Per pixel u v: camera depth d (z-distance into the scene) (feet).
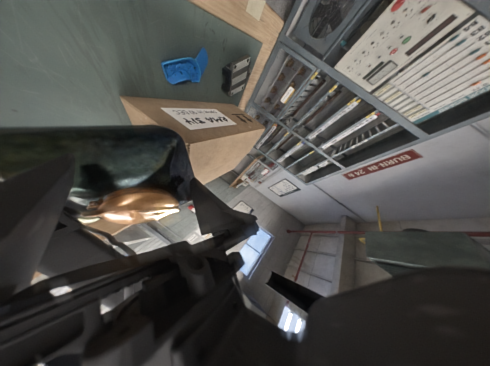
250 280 7.368
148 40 0.458
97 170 0.216
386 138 4.349
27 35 0.316
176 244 0.180
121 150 0.228
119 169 0.230
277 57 3.499
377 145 4.550
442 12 1.968
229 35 0.621
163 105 0.631
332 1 2.407
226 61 0.727
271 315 6.600
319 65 3.048
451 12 1.936
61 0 0.308
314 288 6.327
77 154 0.202
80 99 0.471
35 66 0.358
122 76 0.493
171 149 0.269
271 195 11.007
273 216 10.672
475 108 2.791
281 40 3.086
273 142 6.944
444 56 2.212
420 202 5.290
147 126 0.252
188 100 0.779
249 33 0.685
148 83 0.569
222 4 0.513
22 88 0.373
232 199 10.022
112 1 0.351
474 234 3.591
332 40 2.735
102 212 0.213
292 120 5.599
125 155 0.232
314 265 7.418
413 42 2.254
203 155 0.709
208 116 0.761
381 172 5.261
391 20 2.219
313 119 5.142
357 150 5.101
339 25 2.560
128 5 0.373
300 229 11.031
